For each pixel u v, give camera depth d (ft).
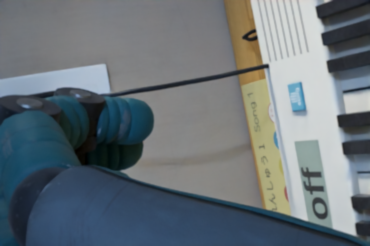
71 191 0.281
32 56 1.748
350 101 1.382
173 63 1.957
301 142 1.535
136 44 1.902
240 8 1.964
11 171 0.328
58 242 0.272
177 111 1.951
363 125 1.314
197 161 1.971
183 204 0.272
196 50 1.999
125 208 0.271
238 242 0.249
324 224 1.507
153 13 1.937
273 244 0.247
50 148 0.338
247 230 0.253
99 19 1.851
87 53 1.826
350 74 1.366
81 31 1.822
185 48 1.981
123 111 0.485
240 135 2.053
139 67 1.902
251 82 1.986
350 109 1.387
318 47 1.413
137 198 0.276
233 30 2.025
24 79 1.715
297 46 1.482
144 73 1.908
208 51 2.019
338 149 1.415
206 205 0.271
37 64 1.753
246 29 1.956
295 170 1.581
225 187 2.012
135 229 0.262
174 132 1.941
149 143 1.899
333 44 1.398
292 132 1.564
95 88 1.809
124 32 1.887
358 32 1.273
